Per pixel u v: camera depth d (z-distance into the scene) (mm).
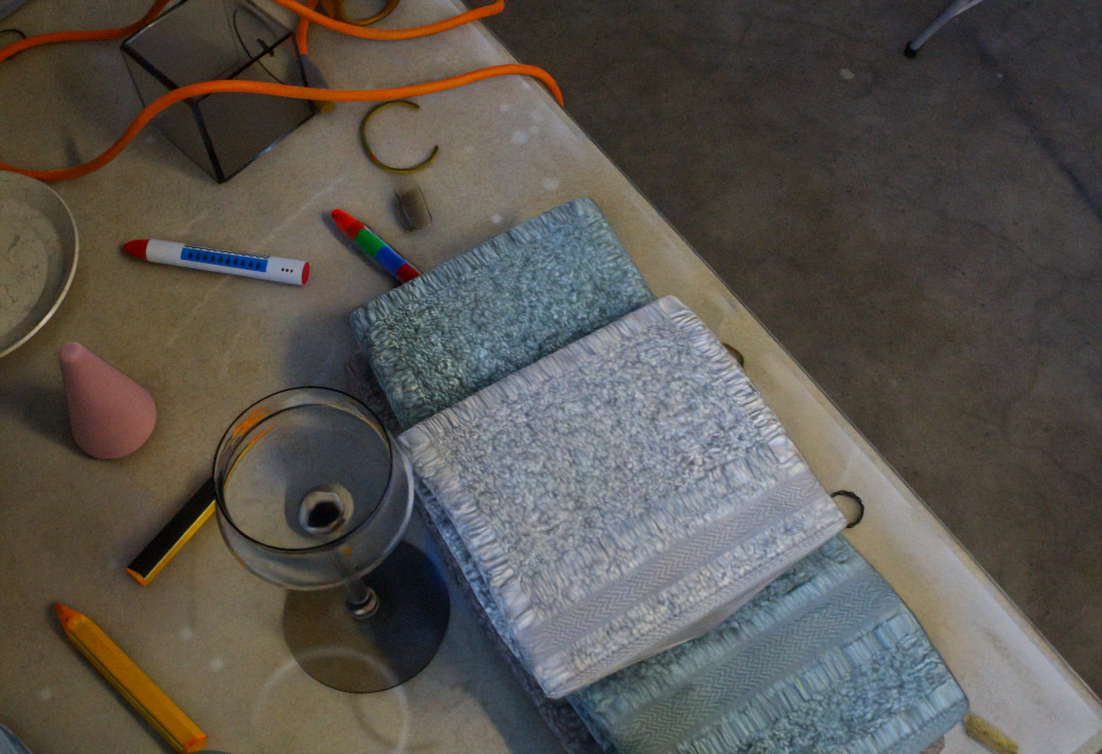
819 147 1988
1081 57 2079
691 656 619
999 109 2025
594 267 727
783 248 1898
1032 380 1791
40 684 677
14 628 692
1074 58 2078
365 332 713
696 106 2028
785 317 1842
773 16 2120
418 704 673
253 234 816
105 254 810
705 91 2043
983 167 1969
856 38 2097
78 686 677
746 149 1986
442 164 841
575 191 830
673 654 620
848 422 753
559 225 742
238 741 663
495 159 843
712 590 614
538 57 2079
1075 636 1613
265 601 700
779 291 1863
